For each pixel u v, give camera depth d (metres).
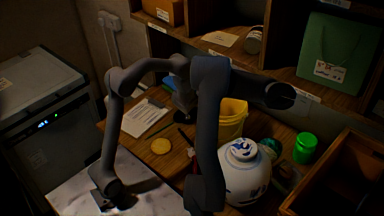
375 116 0.834
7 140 1.617
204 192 0.581
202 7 1.124
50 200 1.126
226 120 1.174
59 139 1.870
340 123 1.212
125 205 1.103
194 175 0.609
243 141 1.026
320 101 0.900
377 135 1.133
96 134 2.082
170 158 1.283
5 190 1.477
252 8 1.203
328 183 1.164
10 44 1.994
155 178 1.181
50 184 1.970
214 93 0.578
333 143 1.031
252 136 1.356
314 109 1.259
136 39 1.922
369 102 0.826
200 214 0.615
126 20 1.885
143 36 1.855
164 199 1.116
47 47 2.187
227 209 1.113
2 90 1.717
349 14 0.855
